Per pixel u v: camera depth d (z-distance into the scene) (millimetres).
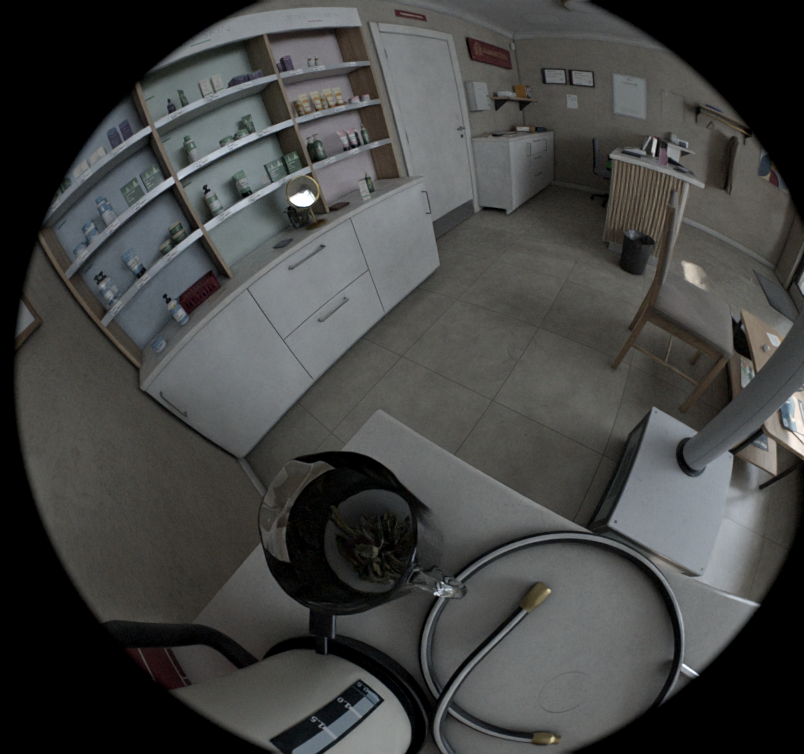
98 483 262
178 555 351
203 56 379
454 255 2262
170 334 910
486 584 198
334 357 1599
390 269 1658
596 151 2162
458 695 128
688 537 505
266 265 1027
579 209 2630
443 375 1488
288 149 1053
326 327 1461
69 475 187
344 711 78
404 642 172
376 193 1380
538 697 110
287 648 158
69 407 274
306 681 96
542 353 1450
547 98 2243
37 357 190
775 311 1148
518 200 2592
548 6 698
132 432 518
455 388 1422
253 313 1083
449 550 225
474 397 1367
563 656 134
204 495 676
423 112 1626
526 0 673
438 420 1327
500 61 1757
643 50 827
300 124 1056
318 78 921
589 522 828
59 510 121
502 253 2163
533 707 104
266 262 1051
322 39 725
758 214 1249
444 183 2241
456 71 1541
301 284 1224
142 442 541
